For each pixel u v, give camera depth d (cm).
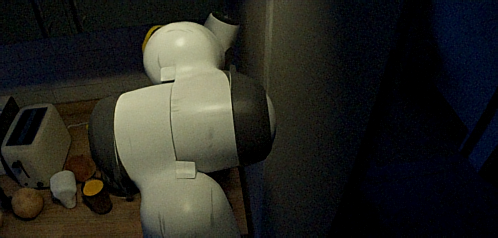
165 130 34.6
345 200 213.4
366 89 49.5
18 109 123.6
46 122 107.5
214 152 35.7
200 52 40.9
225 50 74.6
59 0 75.4
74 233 98.3
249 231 122.6
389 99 157.6
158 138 34.7
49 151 106.7
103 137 35.1
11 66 118.5
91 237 97.7
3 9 73.8
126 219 102.9
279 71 45.3
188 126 34.7
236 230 37.0
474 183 219.1
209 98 35.7
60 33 81.5
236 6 93.2
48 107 113.0
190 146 35.0
